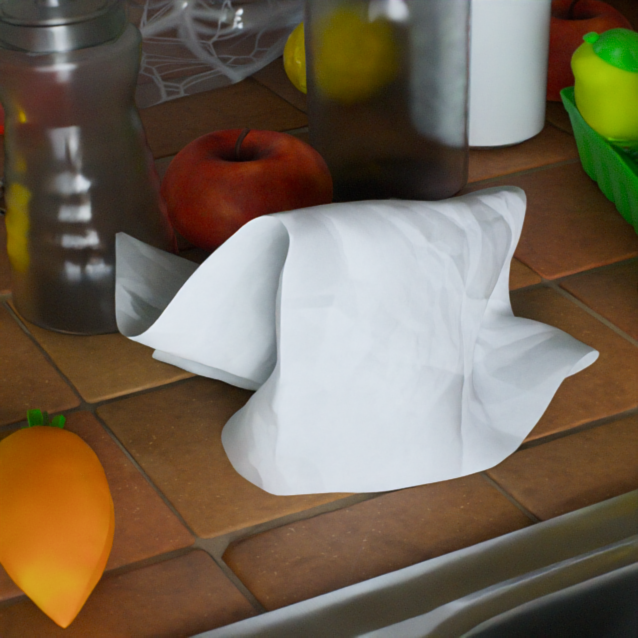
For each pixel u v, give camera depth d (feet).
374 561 1.706
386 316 1.723
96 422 1.947
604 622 1.706
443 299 1.824
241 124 2.715
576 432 1.916
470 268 1.875
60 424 1.844
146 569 1.701
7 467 1.682
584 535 1.715
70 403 1.984
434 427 1.800
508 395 1.955
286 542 1.737
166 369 2.048
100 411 1.967
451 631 1.589
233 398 1.988
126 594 1.665
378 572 1.690
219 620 1.626
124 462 1.874
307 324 1.670
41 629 1.617
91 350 2.092
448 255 1.833
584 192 2.465
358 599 1.630
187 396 1.993
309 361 1.689
